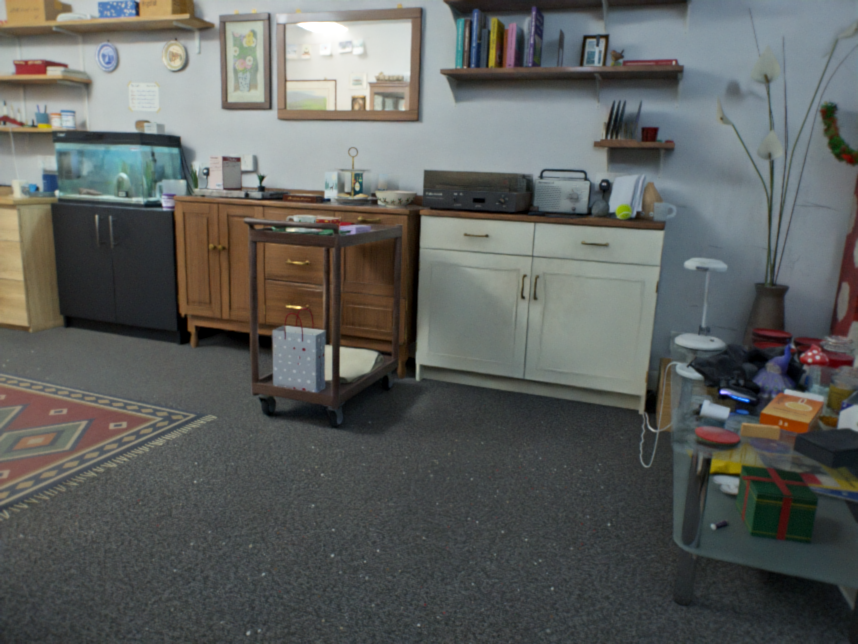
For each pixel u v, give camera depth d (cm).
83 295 371.1
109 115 391.1
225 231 325.8
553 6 291.3
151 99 378.6
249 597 150.4
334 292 233.8
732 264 291.0
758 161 279.9
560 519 190.3
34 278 368.3
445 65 317.4
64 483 199.5
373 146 338.0
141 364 320.8
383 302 303.7
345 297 310.0
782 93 272.1
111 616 142.3
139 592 150.6
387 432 249.0
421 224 294.9
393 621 144.2
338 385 241.9
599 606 152.1
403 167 334.6
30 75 377.7
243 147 364.2
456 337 299.6
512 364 292.6
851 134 266.7
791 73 269.7
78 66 392.0
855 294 251.6
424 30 317.6
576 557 171.5
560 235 274.9
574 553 173.3
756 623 148.4
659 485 214.2
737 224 287.3
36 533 172.6
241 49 351.8
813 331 285.1
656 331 307.6
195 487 200.6
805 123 271.4
